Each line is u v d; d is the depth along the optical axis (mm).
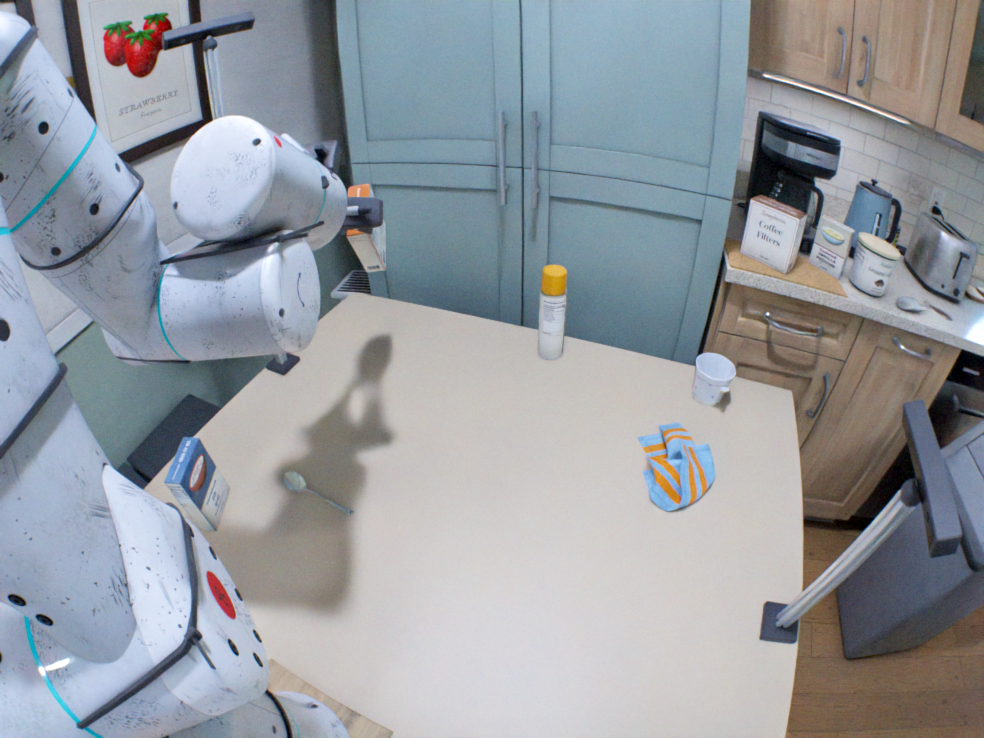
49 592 95
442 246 1187
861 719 700
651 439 770
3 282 93
